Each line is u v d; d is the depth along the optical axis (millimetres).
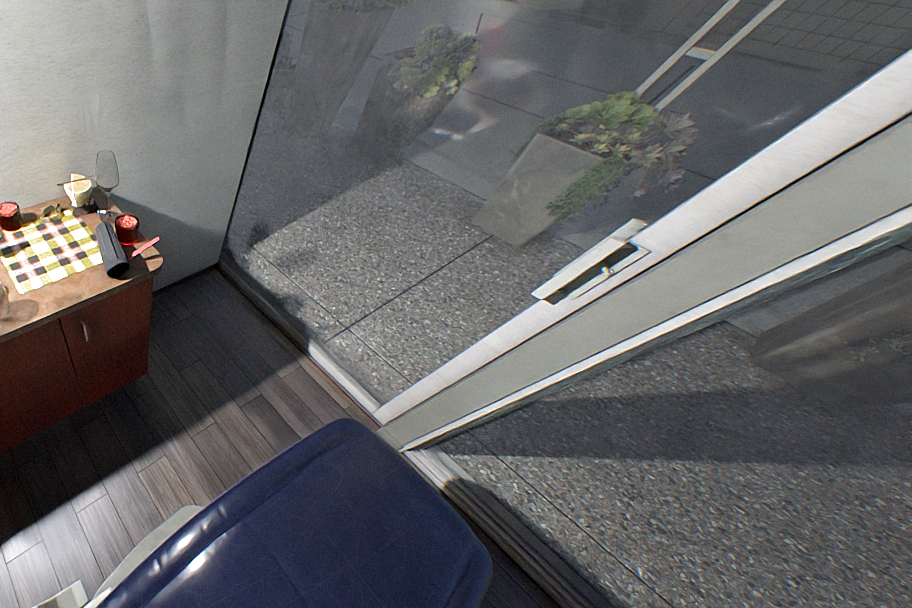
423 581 779
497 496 1519
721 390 1869
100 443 1611
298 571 766
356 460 951
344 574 769
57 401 1422
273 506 845
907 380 1633
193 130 1432
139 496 1481
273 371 1865
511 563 1373
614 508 1503
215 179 1716
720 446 1682
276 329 2035
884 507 1535
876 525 1490
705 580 1356
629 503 1516
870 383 1712
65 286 1042
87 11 953
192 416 1701
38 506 1448
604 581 1345
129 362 1527
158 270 1112
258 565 770
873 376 1697
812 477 1605
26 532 1391
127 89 1164
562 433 1700
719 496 1544
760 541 1442
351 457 955
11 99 1004
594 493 1537
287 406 1746
